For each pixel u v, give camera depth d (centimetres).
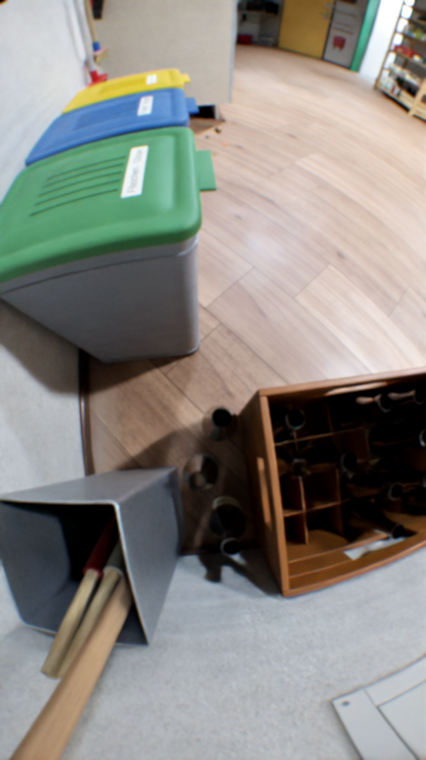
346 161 86.6
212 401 63.8
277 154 85.0
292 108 99.8
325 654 17.1
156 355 62.9
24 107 23.0
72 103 33.9
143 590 21.7
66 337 45.3
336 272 71.9
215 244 73.1
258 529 49.5
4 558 20.2
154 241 23.7
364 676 11.8
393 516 45.9
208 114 89.8
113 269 27.7
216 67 60.3
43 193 24.5
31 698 8.0
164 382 64.6
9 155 25.8
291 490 54.5
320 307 69.2
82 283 29.5
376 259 73.7
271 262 72.0
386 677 10.5
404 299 70.9
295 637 21.5
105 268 27.2
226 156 83.9
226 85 71.3
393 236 76.7
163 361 65.6
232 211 76.2
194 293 38.7
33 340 42.3
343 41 115.1
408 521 40.7
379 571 30.9
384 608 21.6
